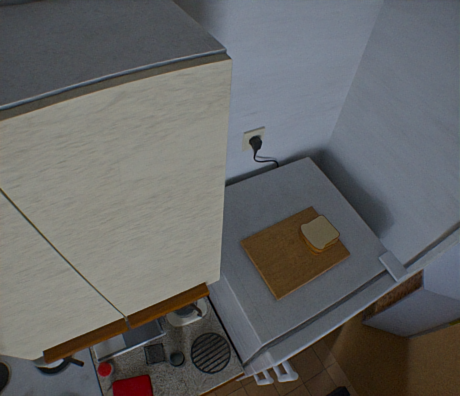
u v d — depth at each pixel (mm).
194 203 501
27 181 299
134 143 340
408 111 819
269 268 866
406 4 694
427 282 1503
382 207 1067
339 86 966
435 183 820
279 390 1876
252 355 953
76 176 331
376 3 741
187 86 314
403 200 960
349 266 898
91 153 318
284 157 1153
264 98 847
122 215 430
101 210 399
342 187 1247
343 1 689
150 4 404
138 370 1137
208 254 694
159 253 576
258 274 868
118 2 409
